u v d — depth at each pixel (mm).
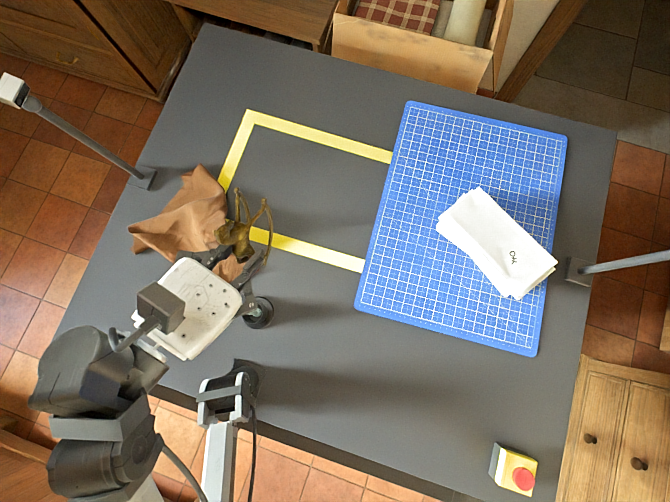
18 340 1534
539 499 706
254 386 730
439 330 777
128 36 1399
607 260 1572
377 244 821
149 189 860
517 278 738
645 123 1716
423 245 819
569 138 877
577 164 861
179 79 930
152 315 330
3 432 1375
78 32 1339
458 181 852
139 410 334
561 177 851
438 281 800
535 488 710
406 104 900
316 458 1415
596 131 880
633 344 1493
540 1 1204
